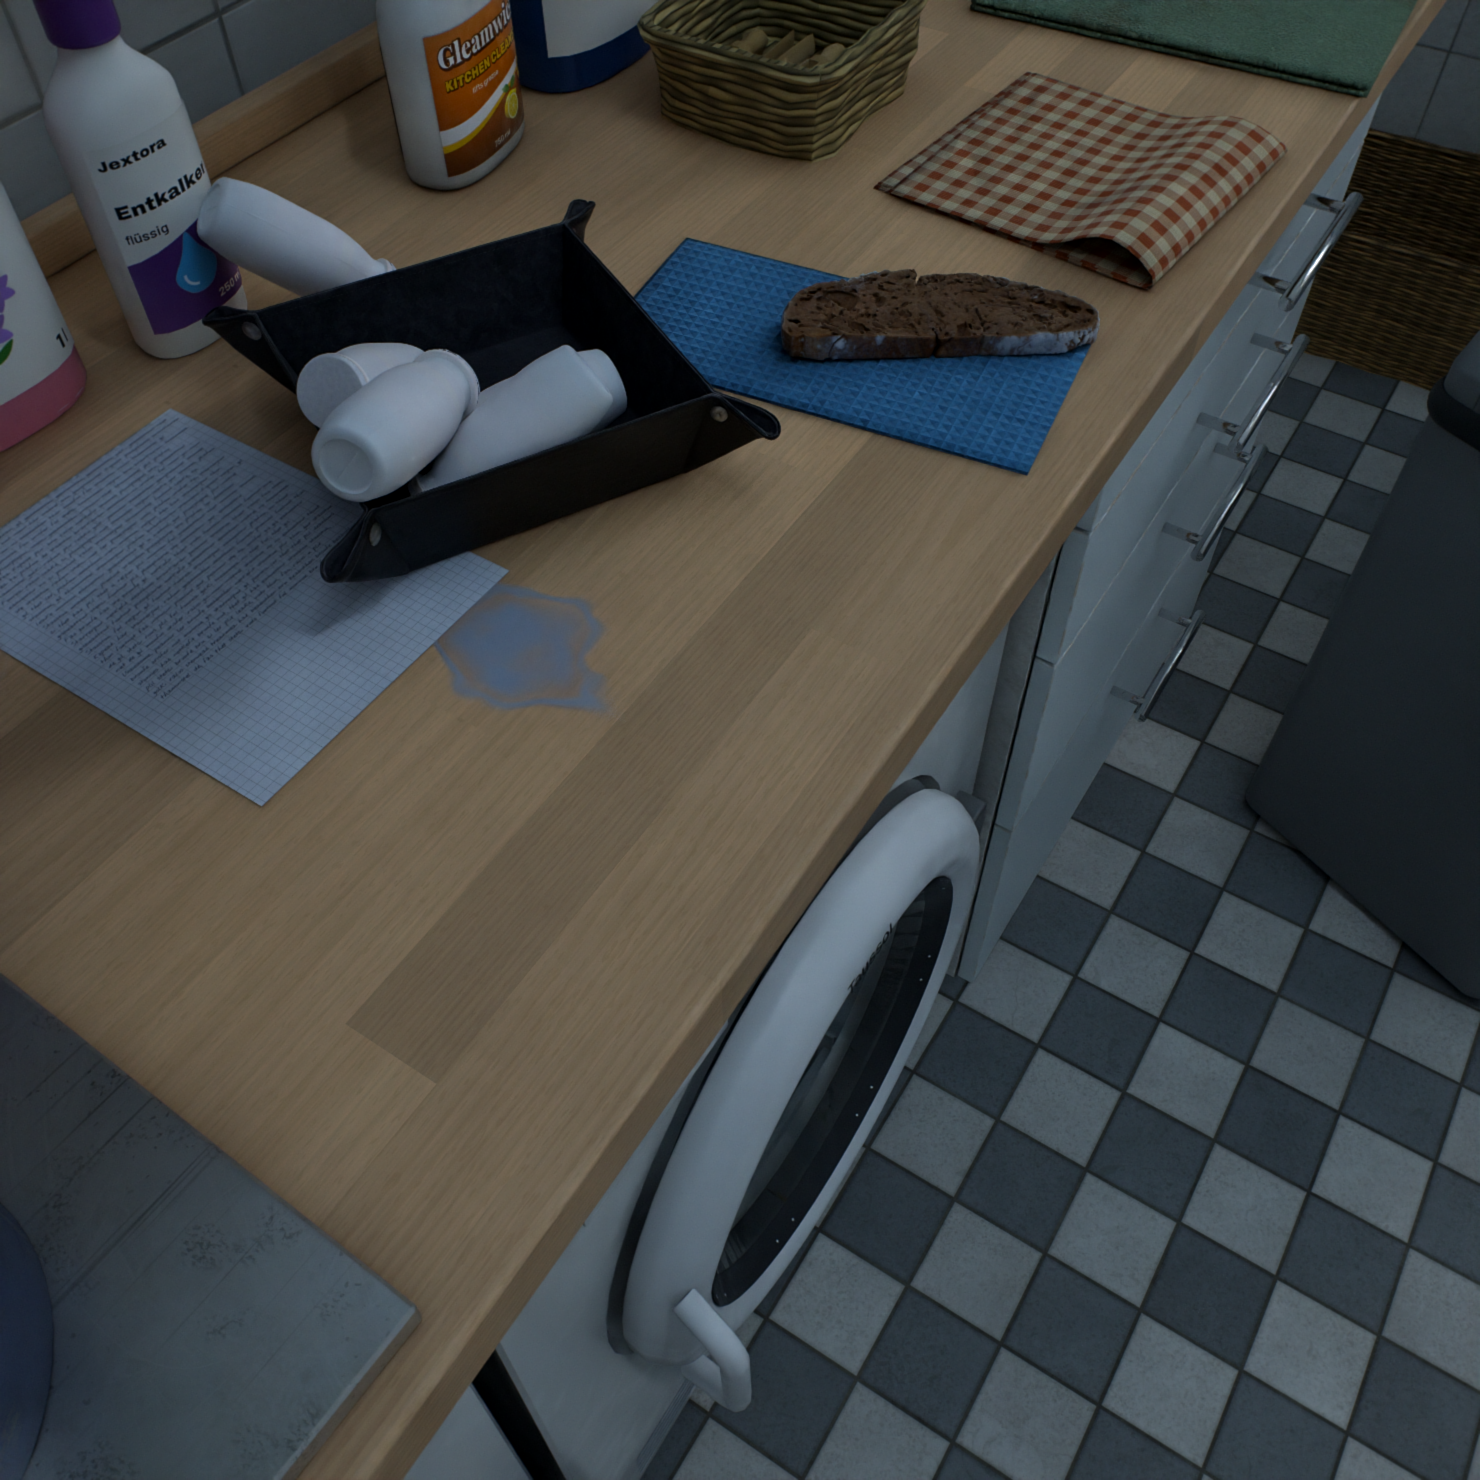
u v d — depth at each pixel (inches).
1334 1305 51.50
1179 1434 48.76
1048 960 60.81
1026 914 62.31
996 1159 55.12
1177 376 31.62
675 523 27.01
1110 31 39.60
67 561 26.40
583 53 37.36
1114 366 30.11
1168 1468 48.08
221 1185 18.14
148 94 26.82
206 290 29.95
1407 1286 51.91
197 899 21.61
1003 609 26.28
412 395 23.85
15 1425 15.73
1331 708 57.81
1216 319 32.85
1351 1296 51.70
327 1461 16.57
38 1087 19.02
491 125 34.54
